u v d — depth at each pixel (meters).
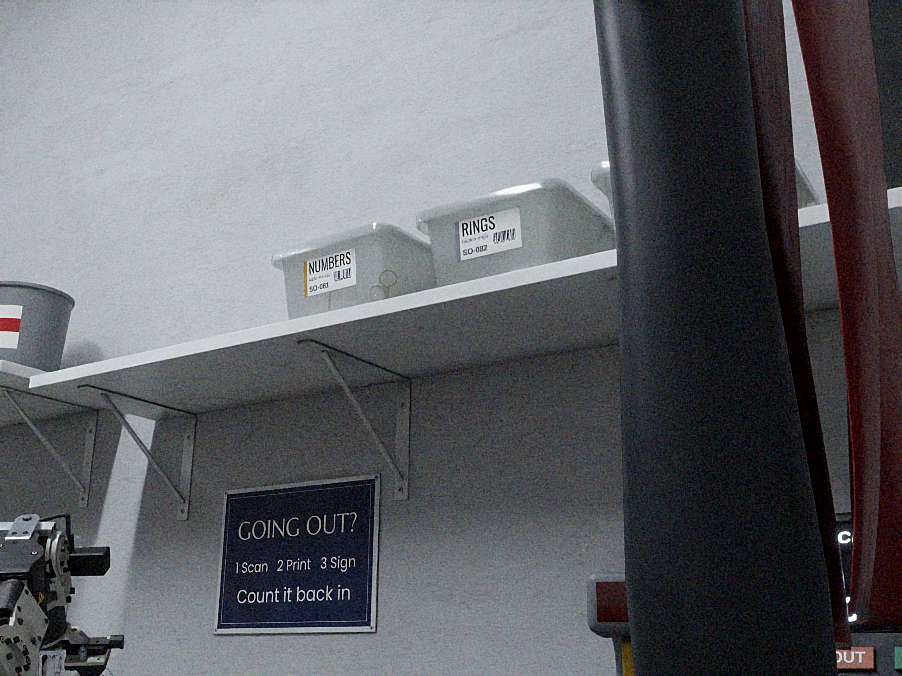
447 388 1.515
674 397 0.183
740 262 0.191
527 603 1.358
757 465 0.176
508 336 1.353
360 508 1.541
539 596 1.351
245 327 1.780
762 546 0.171
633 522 0.185
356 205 1.710
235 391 1.639
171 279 1.920
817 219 1.005
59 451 1.972
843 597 0.359
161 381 1.586
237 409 1.740
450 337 1.360
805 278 1.143
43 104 2.316
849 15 0.432
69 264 2.108
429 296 1.243
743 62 0.210
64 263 2.118
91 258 2.072
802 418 0.368
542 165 1.524
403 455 1.523
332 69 1.826
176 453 1.794
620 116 0.210
